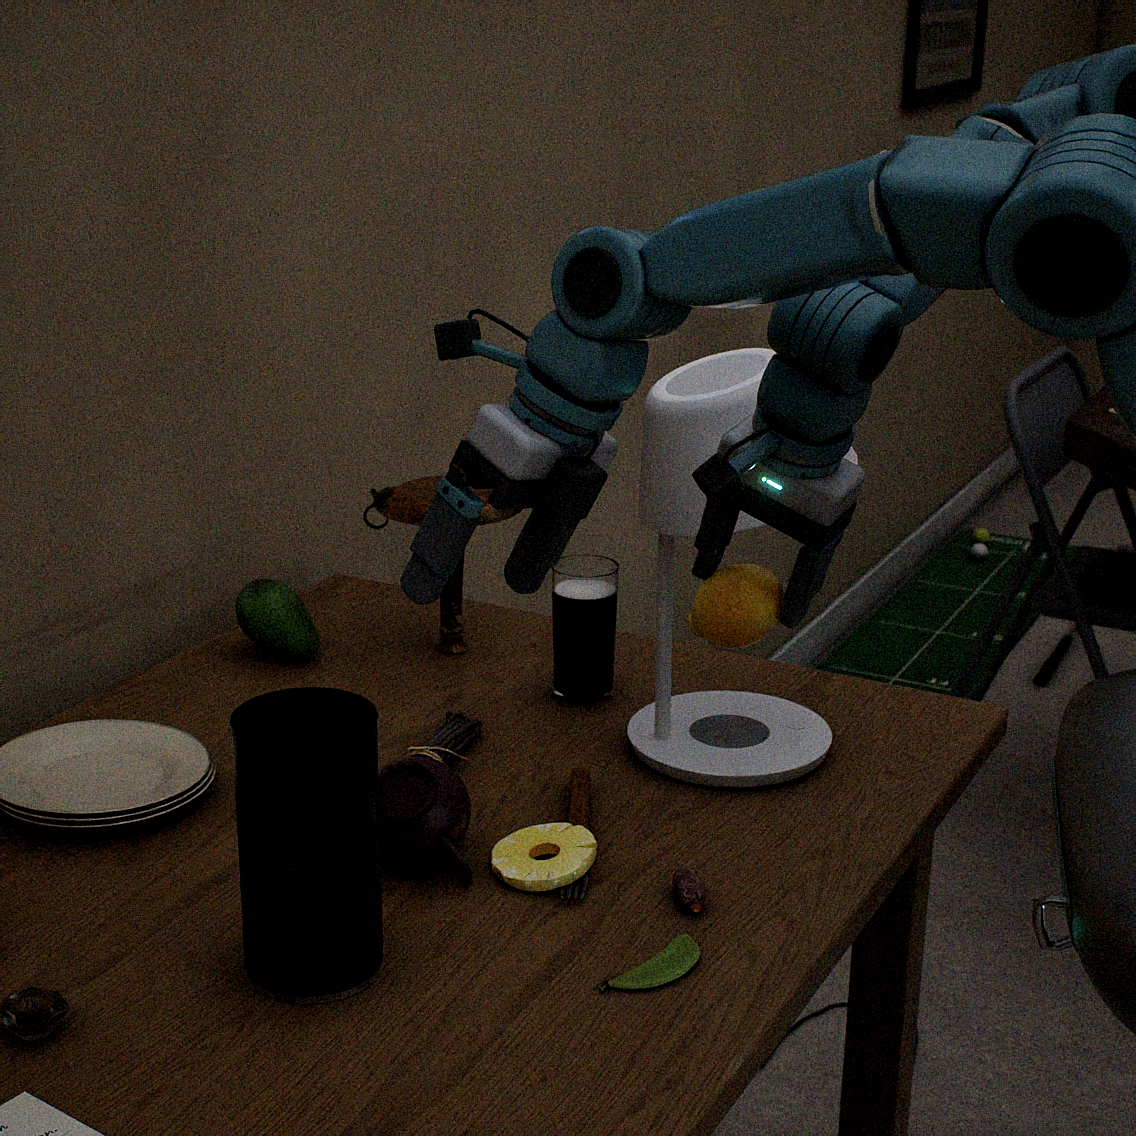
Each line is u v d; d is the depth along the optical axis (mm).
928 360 4315
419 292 2273
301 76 1986
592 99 2594
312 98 2011
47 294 1700
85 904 1409
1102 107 1250
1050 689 3751
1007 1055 2528
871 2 3552
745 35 3036
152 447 1870
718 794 1603
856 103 3573
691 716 1720
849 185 985
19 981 1306
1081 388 3223
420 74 2193
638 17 2678
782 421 1217
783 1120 2383
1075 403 3173
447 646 1903
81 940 1359
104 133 1731
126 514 1851
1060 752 1396
